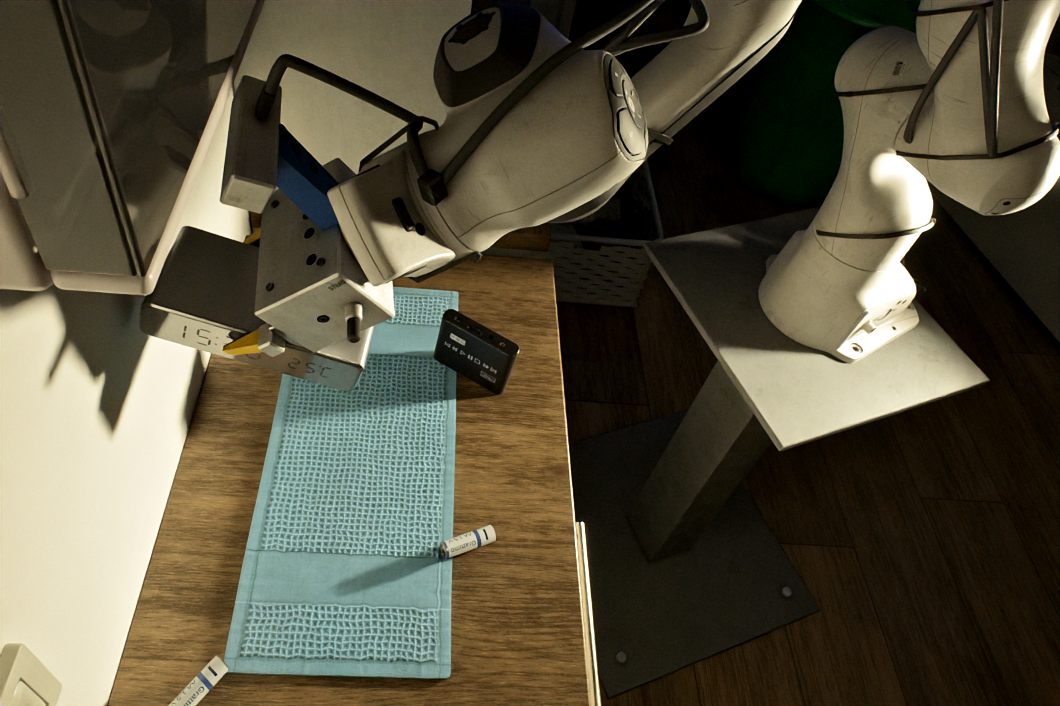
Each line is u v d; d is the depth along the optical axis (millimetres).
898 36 848
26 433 412
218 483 696
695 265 1105
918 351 1042
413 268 461
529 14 529
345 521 683
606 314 2006
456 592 655
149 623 611
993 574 1635
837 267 949
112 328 520
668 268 1095
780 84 2145
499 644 630
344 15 726
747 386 969
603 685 1389
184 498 683
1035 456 1856
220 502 684
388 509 695
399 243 456
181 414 702
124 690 578
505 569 673
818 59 2013
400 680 604
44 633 455
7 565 403
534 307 881
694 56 580
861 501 1718
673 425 1782
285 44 748
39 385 422
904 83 817
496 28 512
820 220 959
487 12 538
